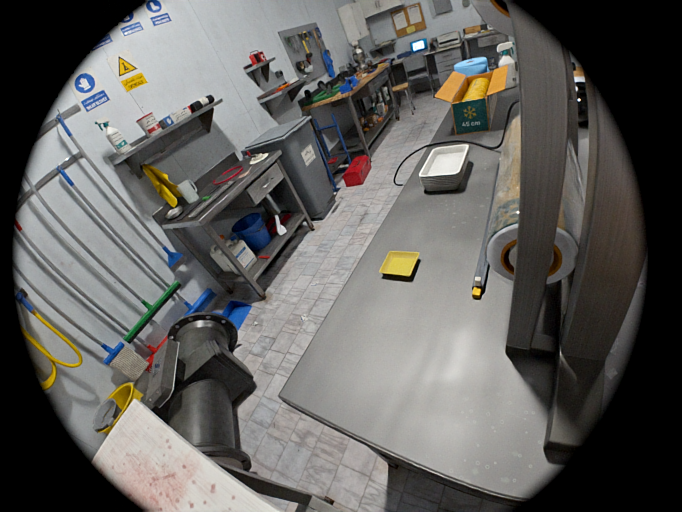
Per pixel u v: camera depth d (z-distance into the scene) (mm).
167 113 1991
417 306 623
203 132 2267
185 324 1704
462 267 655
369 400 506
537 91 198
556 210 259
